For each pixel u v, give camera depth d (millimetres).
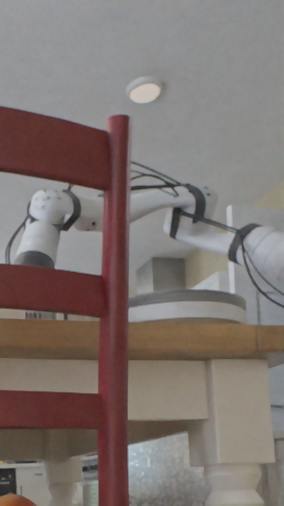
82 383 849
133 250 5365
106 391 710
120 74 3243
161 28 2981
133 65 3189
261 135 3828
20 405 673
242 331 851
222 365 885
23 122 655
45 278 676
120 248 696
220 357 882
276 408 3182
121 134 687
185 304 860
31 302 667
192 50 3122
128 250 703
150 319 865
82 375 850
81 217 1331
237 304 906
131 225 4887
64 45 3042
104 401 712
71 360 848
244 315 914
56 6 2833
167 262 5554
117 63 3169
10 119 650
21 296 663
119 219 694
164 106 3501
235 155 4014
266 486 1142
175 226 1423
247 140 3866
